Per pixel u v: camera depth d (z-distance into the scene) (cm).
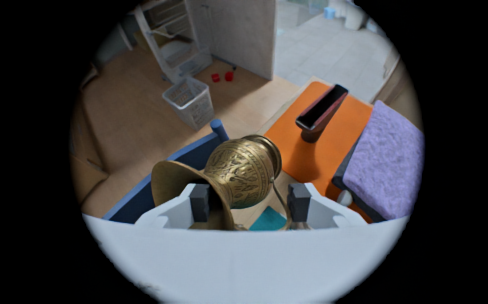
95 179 106.9
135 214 28.1
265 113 136.1
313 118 30.1
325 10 225.0
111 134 138.2
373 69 159.8
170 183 10.9
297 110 37.2
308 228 19.3
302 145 32.5
